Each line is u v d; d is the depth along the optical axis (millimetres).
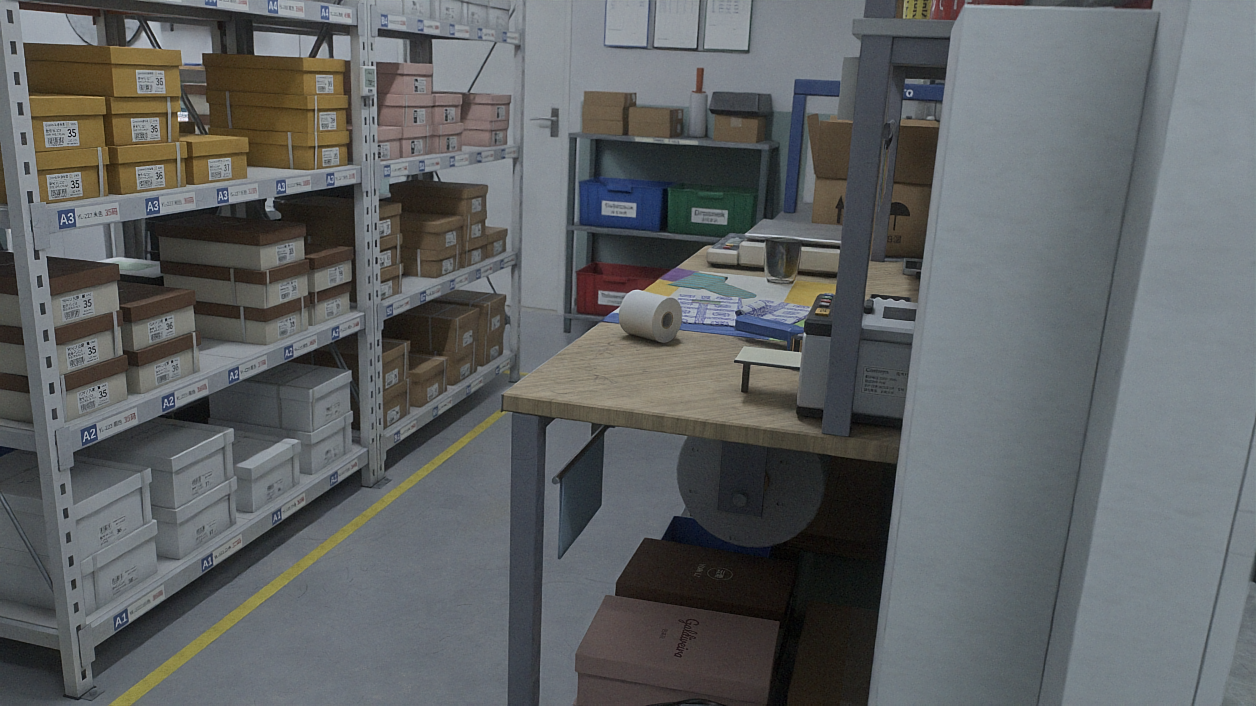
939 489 947
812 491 1858
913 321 1366
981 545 949
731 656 1605
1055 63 833
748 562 1923
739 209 4693
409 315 3666
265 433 2835
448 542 2755
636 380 1529
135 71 2018
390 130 3027
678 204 4765
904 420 1177
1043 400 902
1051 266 872
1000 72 846
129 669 2119
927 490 950
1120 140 834
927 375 924
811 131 2843
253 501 2573
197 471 2347
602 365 1600
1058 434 905
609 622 1689
